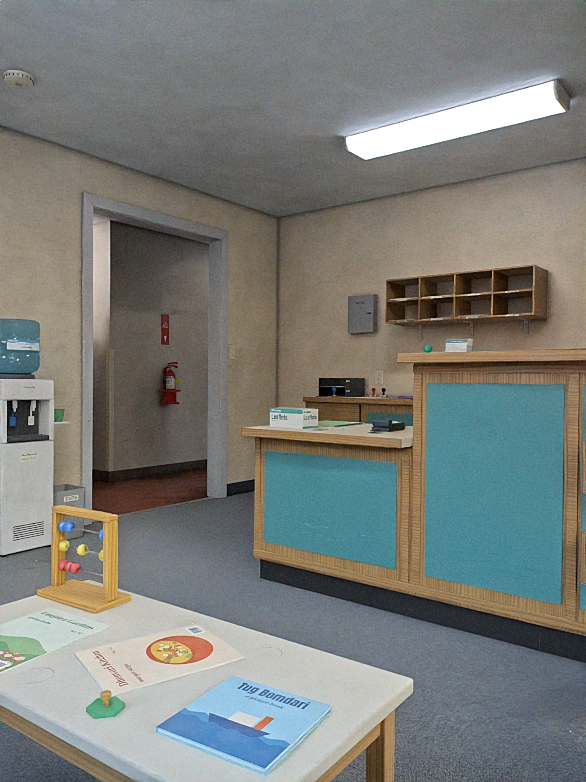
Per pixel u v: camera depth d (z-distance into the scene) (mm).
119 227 5965
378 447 2660
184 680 1148
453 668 2136
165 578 3076
